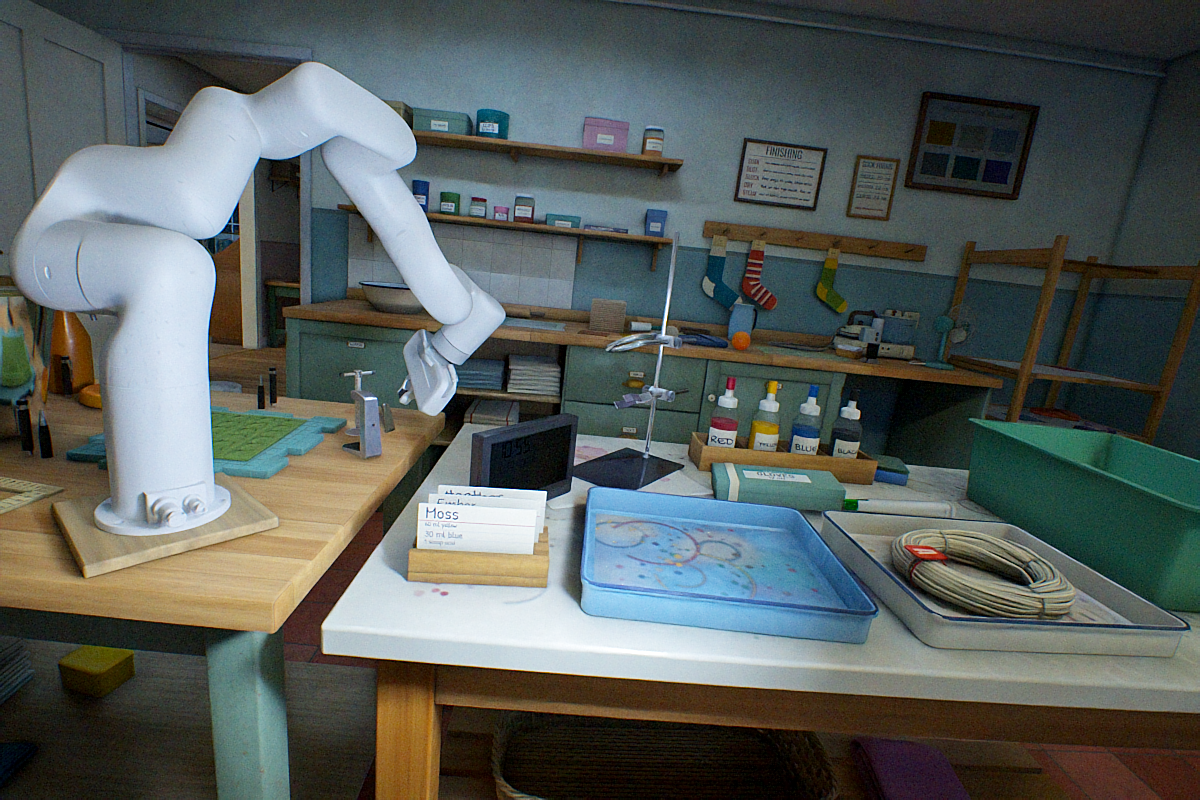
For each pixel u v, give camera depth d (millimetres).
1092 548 773
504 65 2637
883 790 975
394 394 2329
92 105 2491
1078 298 2847
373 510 766
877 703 599
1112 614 663
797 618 560
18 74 2150
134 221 584
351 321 2238
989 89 2685
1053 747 1513
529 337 2262
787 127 2715
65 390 1000
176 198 569
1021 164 2742
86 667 1099
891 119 2712
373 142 740
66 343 1017
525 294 2873
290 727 1088
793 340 2932
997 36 2631
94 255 515
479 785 958
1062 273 2893
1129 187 2797
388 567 618
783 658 533
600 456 1044
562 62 2637
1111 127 2730
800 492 877
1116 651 583
